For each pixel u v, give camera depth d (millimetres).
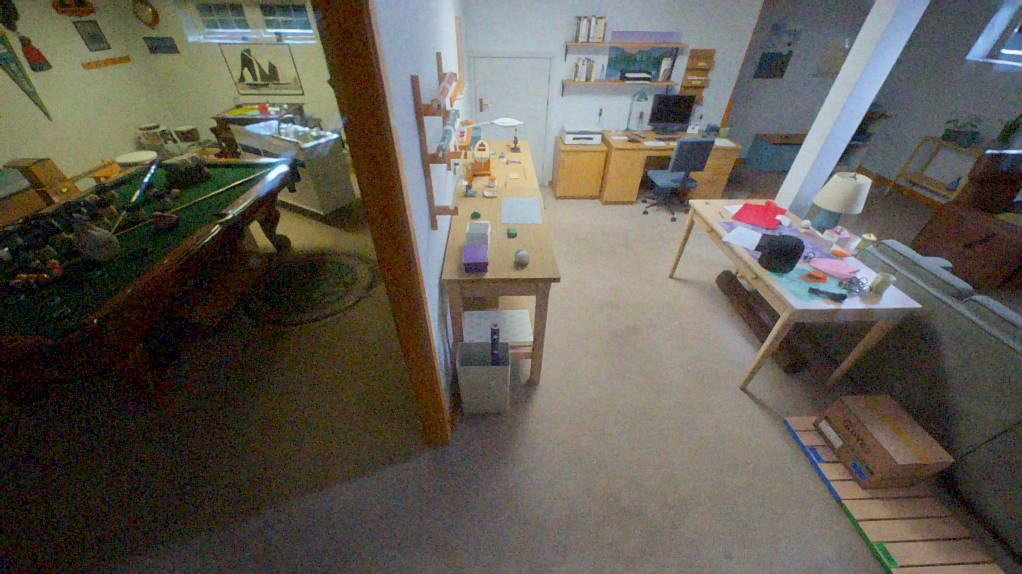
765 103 5376
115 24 4412
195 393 2376
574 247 3846
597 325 2926
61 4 3839
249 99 5097
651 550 1729
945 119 4597
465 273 1893
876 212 4604
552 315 3012
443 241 2076
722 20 3974
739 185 5222
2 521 1782
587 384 2475
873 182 5370
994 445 1733
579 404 2352
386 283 1352
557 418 2271
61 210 2481
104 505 1846
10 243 2216
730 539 1768
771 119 5524
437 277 1846
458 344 2112
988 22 4173
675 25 3988
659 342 2789
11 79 3444
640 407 2340
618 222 4294
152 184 2833
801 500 1912
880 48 2236
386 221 1190
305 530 1775
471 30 3952
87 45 4087
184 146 5390
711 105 4523
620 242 3939
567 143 4376
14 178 3091
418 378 1717
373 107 973
